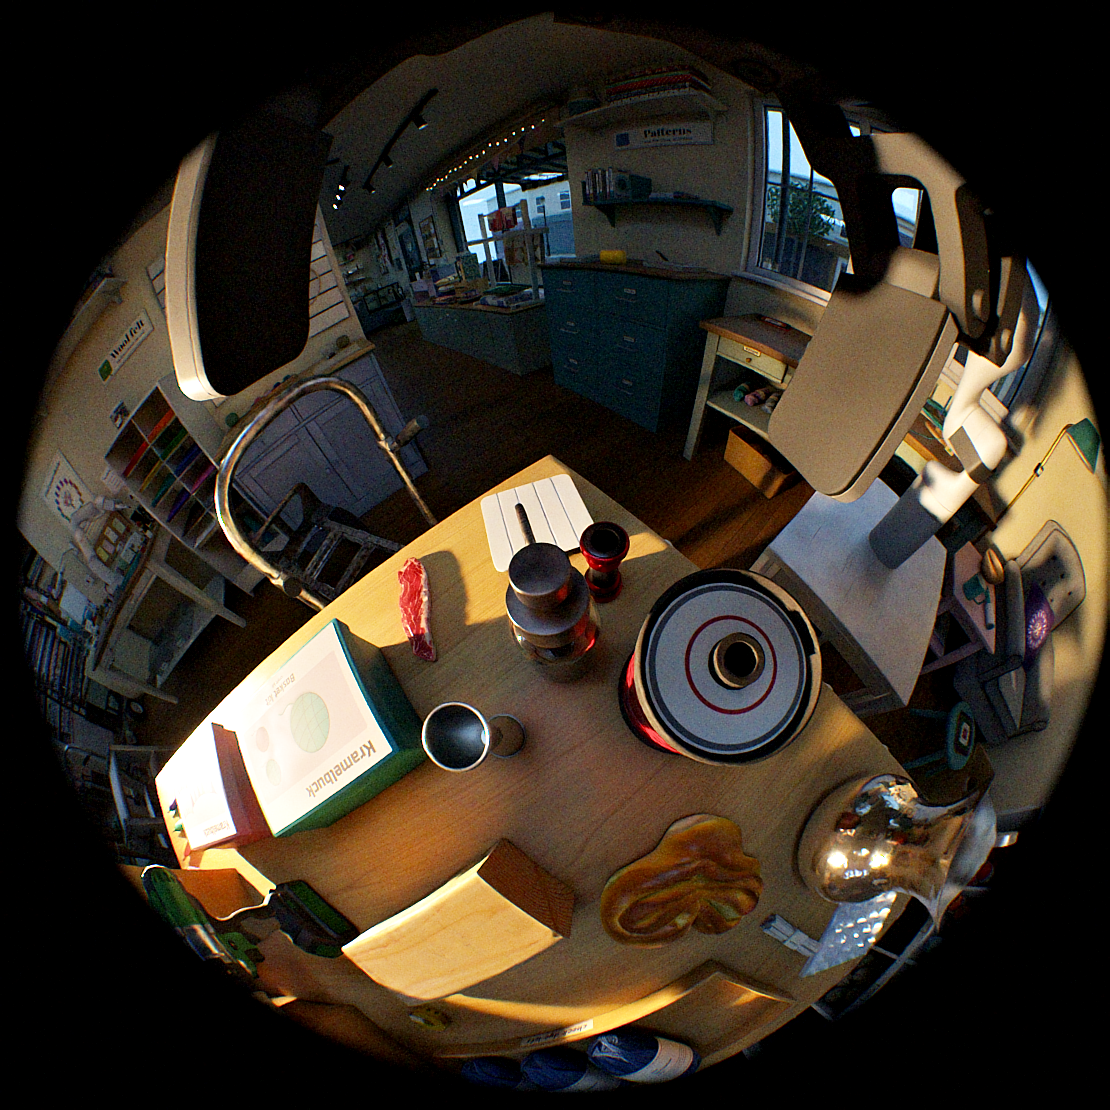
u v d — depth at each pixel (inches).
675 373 56.14
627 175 34.64
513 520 15.10
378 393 47.09
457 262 87.28
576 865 7.18
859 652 12.16
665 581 13.29
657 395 59.18
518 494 16.08
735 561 47.33
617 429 68.83
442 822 8.21
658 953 4.16
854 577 14.26
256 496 39.81
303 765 6.52
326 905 4.48
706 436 65.92
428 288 121.21
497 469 64.12
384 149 27.59
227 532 12.05
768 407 44.95
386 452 24.64
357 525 50.19
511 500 15.87
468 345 102.87
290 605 49.24
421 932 3.43
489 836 7.95
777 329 38.56
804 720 5.19
